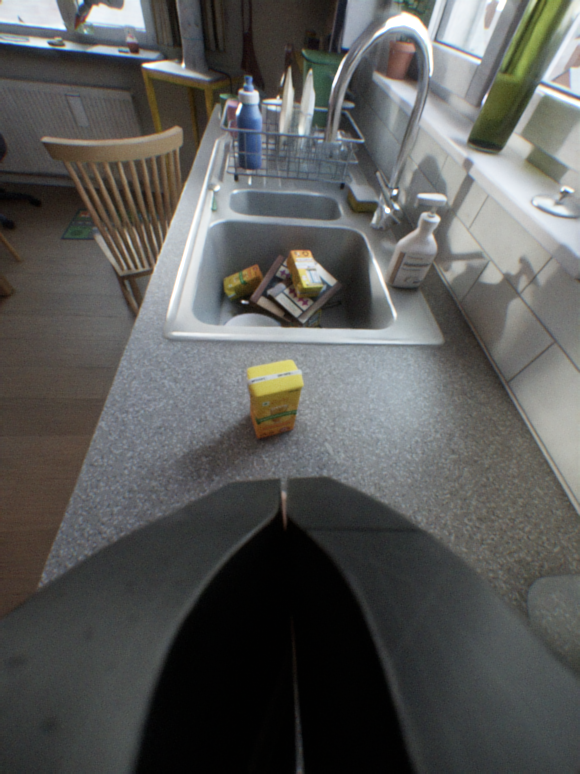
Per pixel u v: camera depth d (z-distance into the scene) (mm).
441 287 637
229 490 75
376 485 371
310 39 1753
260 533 53
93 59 1906
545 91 535
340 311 838
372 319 667
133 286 1367
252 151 823
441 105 818
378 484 372
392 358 502
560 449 399
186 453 374
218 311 782
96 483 344
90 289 1872
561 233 403
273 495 69
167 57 2040
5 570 1009
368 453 396
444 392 468
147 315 512
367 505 59
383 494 365
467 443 418
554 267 410
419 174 765
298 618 60
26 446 1261
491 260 524
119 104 2135
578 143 475
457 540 341
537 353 434
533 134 554
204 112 2289
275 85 2187
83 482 344
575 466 380
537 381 433
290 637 83
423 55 511
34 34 2011
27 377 1459
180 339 482
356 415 429
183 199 771
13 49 1854
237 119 779
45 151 2330
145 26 1995
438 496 370
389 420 429
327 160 828
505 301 491
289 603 80
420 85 552
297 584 58
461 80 757
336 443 400
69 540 309
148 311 518
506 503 372
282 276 744
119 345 1627
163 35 1897
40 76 2089
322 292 737
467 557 332
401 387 467
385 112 979
